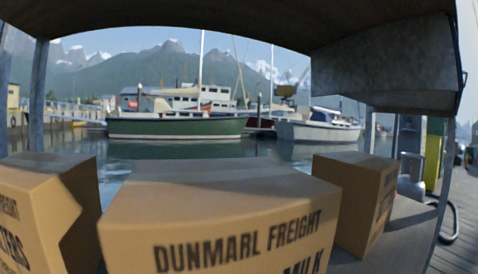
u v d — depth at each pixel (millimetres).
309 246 180
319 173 430
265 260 154
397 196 570
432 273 323
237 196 174
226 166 287
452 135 280
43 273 82
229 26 482
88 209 227
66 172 166
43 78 291
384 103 577
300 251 174
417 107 451
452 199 798
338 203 196
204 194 173
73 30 325
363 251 285
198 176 227
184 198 159
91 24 341
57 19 234
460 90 112
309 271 189
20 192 72
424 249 217
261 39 557
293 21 416
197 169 258
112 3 292
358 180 319
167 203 145
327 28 409
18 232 65
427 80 190
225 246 134
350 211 333
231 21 453
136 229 105
